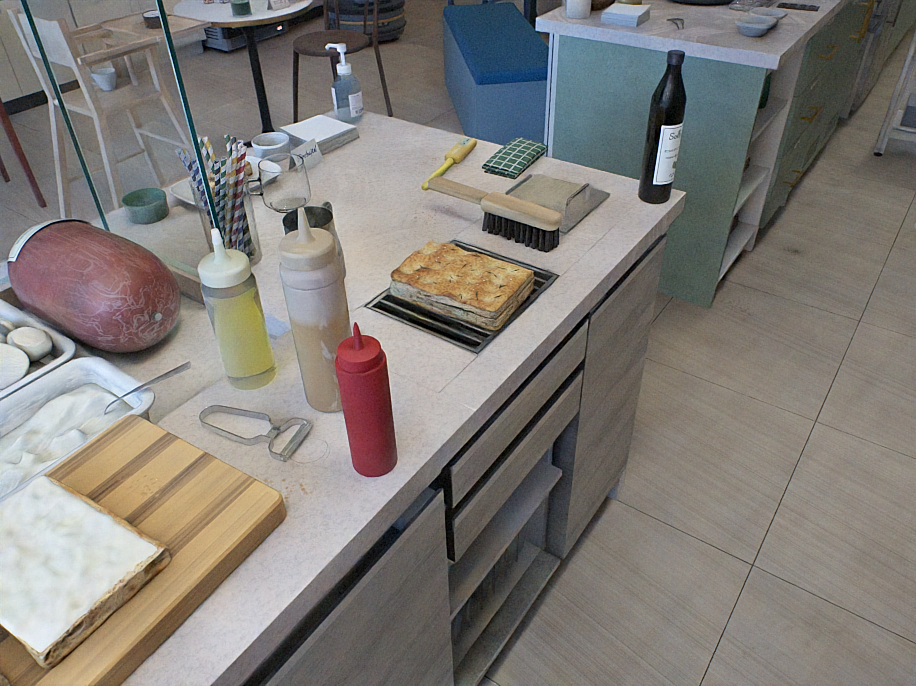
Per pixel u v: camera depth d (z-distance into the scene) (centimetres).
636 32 226.8
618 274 123.2
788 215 316.5
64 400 97.6
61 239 107.8
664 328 254.4
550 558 167.5
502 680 156.9
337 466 86.6
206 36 519.3
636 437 213.1
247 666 70.0
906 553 180.0
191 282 120.5
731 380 232.1
